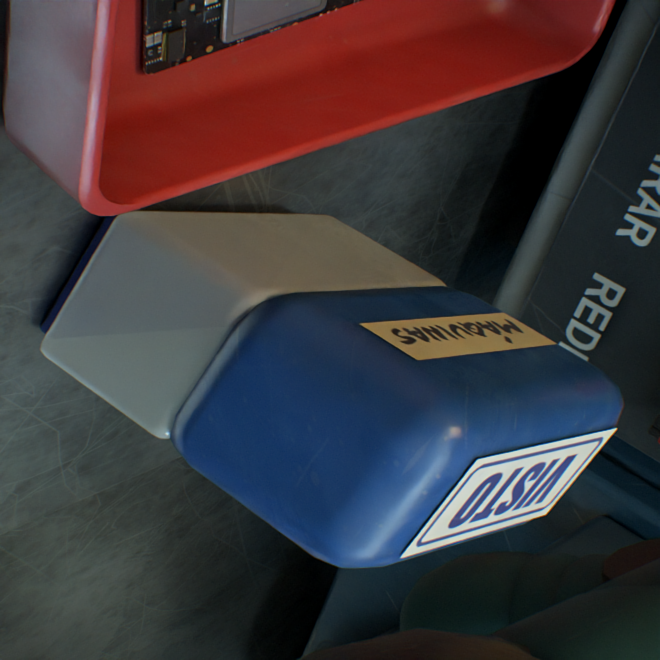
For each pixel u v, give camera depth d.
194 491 0.399
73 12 0.177
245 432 0.218
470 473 0.209
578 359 0.242
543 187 0.333
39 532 0.359
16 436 0.266
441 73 0.244
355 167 0.277
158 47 0.210
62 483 0.289
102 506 0.371
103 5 0.173
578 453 0.237
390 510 0.209
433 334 0.225
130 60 0.211
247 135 0.219
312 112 0.228
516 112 0.303
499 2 0.260
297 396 0.213
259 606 0.492
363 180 0.283
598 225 0.295
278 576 0.484
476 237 0.332
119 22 0.204
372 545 0.212
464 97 0.241
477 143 0.302
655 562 0.071
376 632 0.478
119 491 0.371
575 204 0.296
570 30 0.257
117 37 0.206
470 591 0.118
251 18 0.217
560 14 0.257
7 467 0.271
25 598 0.379
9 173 0.216
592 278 0.302
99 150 0.190
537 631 0.063
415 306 0.235
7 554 0.357
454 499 0.212
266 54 0.230
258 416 0.217
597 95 0.285
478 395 0.210
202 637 0.478
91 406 0.276
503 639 0.064
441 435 0.203
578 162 0.295
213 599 0.462
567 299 0.309
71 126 0.189
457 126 0.292
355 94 0.234
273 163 0.218
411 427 0.204
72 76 0.184
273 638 0.524
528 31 0.259
